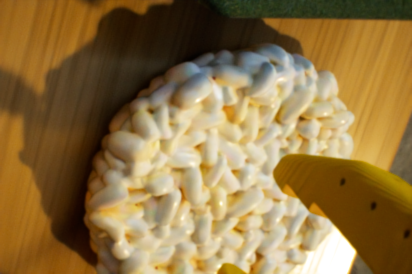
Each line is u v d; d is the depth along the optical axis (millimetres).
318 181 175
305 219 231
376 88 241
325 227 232
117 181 197
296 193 179
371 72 237
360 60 234
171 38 204
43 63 192
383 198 160
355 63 233
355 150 246
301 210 227
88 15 192
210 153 205
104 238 205
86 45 195
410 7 190
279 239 226
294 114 211
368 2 184
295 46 222
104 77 200
